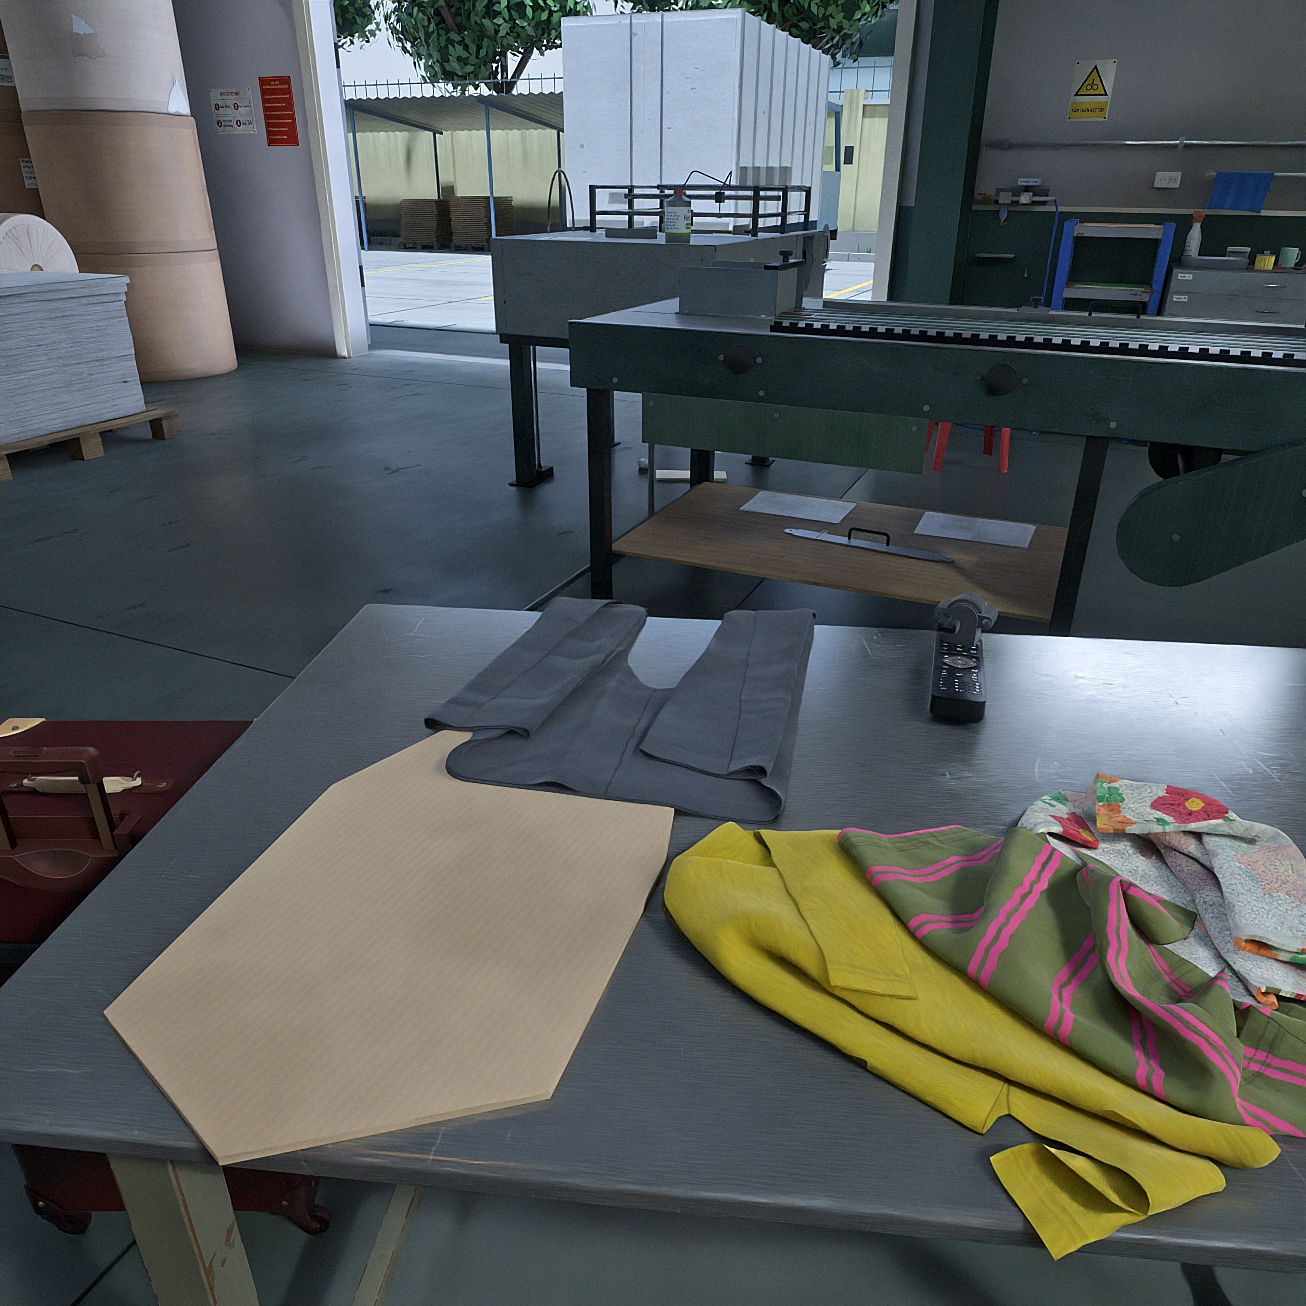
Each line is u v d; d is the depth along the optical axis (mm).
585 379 2656
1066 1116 529
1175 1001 583
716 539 3003
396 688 975
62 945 644
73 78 5911
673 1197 494
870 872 673
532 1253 1271
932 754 870
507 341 4192
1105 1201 484
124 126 6084
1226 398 2068
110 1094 539
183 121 6386
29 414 4642
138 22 5986
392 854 725
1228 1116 513
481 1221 1310
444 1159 506
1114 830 724
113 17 5880
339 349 7640
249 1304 740
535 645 1044
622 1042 576
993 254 5571
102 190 6174
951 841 740
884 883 662
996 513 4167
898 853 712
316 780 824
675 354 2525
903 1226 486
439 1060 555
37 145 6135
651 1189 495
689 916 636
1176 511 2142
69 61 5872
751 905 634
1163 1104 530
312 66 6852
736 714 920
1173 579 2199
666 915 655
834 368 2375
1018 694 974
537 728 889
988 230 5589
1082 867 686
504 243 4021
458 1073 547
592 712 900
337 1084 540
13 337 4509
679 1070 558
